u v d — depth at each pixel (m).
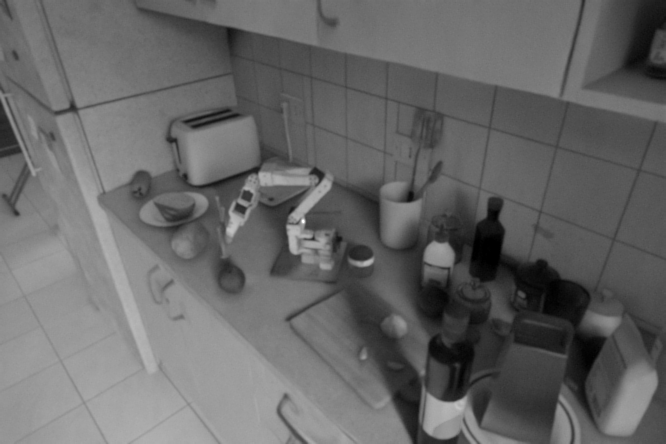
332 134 1.447
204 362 1.362
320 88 1.404
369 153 1.356
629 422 0.724
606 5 0.514
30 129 1.738
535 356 0.658
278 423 1.076
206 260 1.183
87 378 1.998
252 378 1.089
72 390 1.948
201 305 1.164
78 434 1.777
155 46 1.458
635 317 0.959
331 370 0.882
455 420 0.664
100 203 1.476
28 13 1.209
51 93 1.313
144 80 1.474
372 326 0.953
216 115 1.567
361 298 1.026
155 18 1.426
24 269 2.658
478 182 1.115
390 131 1.261
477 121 1.053
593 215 0.940
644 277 0.913
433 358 0.615
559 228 1.006
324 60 1.344
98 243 1.614
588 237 0.966
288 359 0.907
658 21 0.658
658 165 0.820
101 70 1.378
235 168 1.547
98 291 2.071
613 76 0.591
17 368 2.053
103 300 2.064
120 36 1.378
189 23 1.503
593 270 0.985
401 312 0.987
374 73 1.223
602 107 0.543
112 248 1.618
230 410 1.355
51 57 1.281
